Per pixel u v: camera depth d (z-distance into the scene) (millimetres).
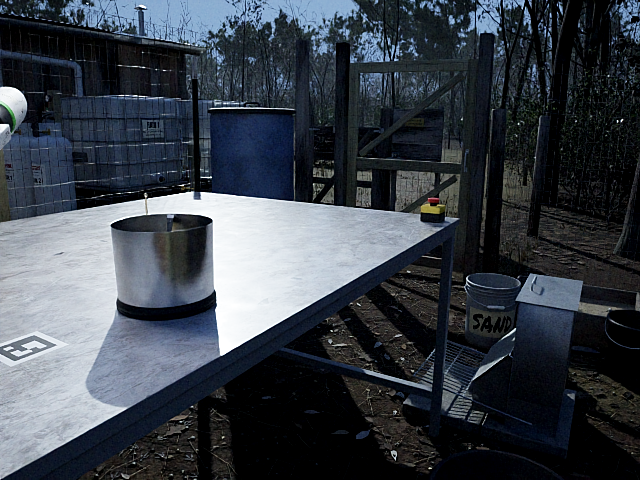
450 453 1913
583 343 2869
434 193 4064
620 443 1955
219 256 1267
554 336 1848
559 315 1825
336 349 2814
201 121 6291
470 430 2035
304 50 4348
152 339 777
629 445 1933
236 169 3243
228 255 1277
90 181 5476
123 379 653
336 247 1371
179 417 2127
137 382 646
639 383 2429
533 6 12573
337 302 1058
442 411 2109
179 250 838
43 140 4500
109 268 1151
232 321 853
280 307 921
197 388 706
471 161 3870
